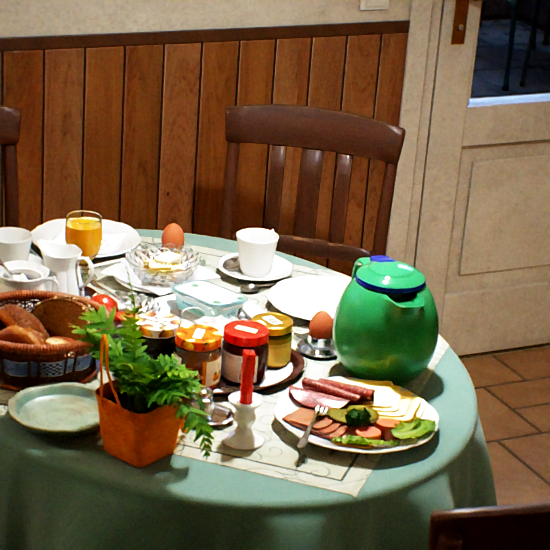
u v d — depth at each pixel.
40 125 3.765
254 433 2.417
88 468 2.319
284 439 2.438
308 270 3.087
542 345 4.715
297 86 4.022
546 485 3.934
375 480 2.342
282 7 3.930
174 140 3.930
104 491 2.292
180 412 2.259
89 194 3.884
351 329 2.572
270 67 3.970
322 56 4.022
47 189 3.832
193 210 4.026
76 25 3.720
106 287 2.942
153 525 2.274
